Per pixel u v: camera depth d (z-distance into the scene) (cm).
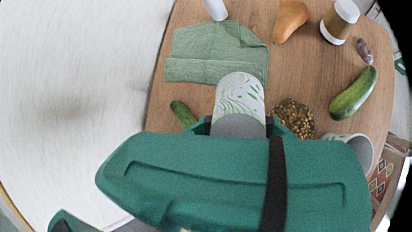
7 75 9.1
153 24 34.8
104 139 37.3
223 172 6.7
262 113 10.7
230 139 8.8
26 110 15.6
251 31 22.4
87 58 24.7
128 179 7.7
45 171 22.2
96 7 19.5
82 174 33.2
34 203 18.2
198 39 30.7
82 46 22.3
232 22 24.4
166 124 40.1
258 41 21.0
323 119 15.7
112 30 26.3
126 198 5.3
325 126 15.5
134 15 28.5
